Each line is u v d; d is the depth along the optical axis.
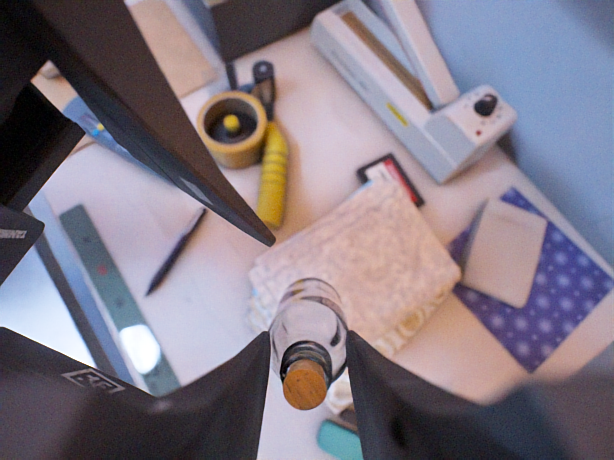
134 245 0.461
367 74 0.480
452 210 0.481
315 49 0.559
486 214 0.452
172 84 0.531
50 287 0.427
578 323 0.437
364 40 0.490
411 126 0.464
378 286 0.401
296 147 0.507
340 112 0.525
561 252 0.464
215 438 0.067
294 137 0.511
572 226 0.502
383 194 0.427
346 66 0.511
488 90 0.410
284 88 0.536
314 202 0.482
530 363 0.423
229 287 0.446
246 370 0.095
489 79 0.488
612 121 0.384
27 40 0.085
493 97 0.387
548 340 0.431
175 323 0.433
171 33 0.559
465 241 0.466
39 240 0.465
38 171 0.122
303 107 0.527
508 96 0.477
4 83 0.085
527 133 0.482
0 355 0.103
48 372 0.108
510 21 0.420
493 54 0.462
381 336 0.387
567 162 0.455
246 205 0.122
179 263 0.455
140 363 0.418
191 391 0.077
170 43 0.553
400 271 0.407
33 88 0.108
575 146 0.435
